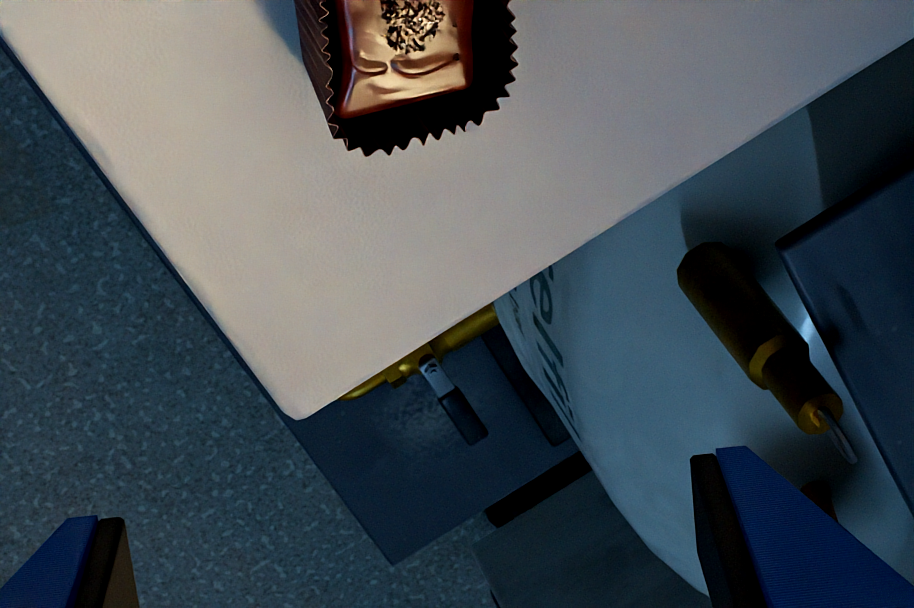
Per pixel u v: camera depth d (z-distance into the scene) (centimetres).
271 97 35.6
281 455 158.0
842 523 82.5
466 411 103.1
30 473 152.3
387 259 37.9
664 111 38.0
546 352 89.3
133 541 157.9
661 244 80.2
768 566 14.9
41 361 147.9
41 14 33.7
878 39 38.6
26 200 141.5
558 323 86.3
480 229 38.1
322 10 33.1
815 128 76.2
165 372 151.4
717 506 16.1
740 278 75.8
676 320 80.6
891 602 14.2
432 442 133.0
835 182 76.0
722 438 81.3
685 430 82.5
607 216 38.8
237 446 156.4
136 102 34.9
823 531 15.3
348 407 129.8
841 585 14.5
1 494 152.4
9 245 142.7
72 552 16.4
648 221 80.4
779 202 77.0
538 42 36.6
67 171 141.3
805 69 38.5
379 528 135.2
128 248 145.5
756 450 80.8
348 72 34.0
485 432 104.2
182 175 35.8
